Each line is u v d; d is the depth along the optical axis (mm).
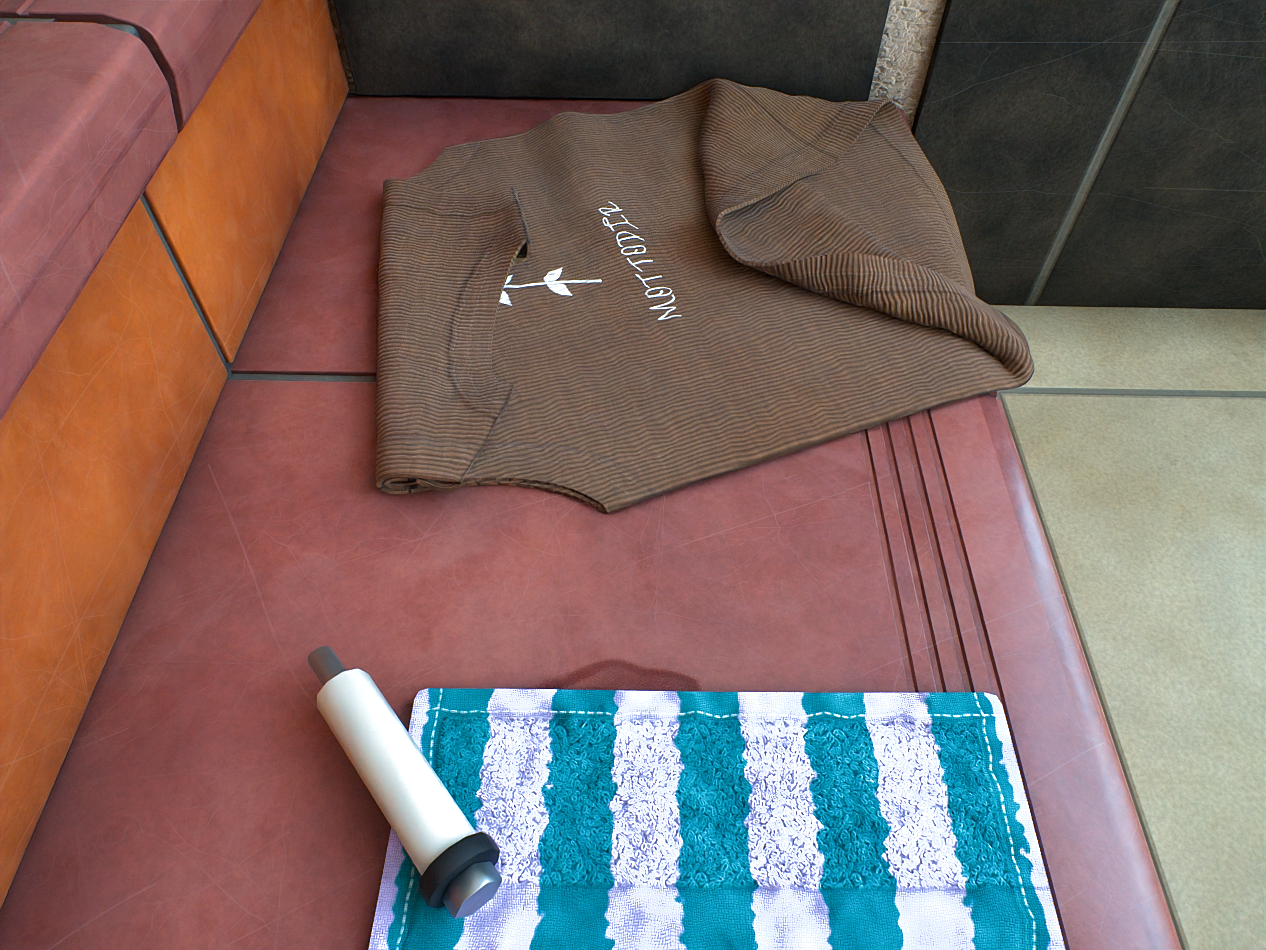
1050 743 270
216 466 335
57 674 256
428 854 227
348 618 295
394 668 283
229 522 319
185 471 327
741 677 282
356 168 459
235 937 235
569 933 232
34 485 245
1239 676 442
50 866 245
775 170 439
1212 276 592
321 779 261
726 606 299
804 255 407
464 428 331
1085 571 480
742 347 372
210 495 326
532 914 234
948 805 254
